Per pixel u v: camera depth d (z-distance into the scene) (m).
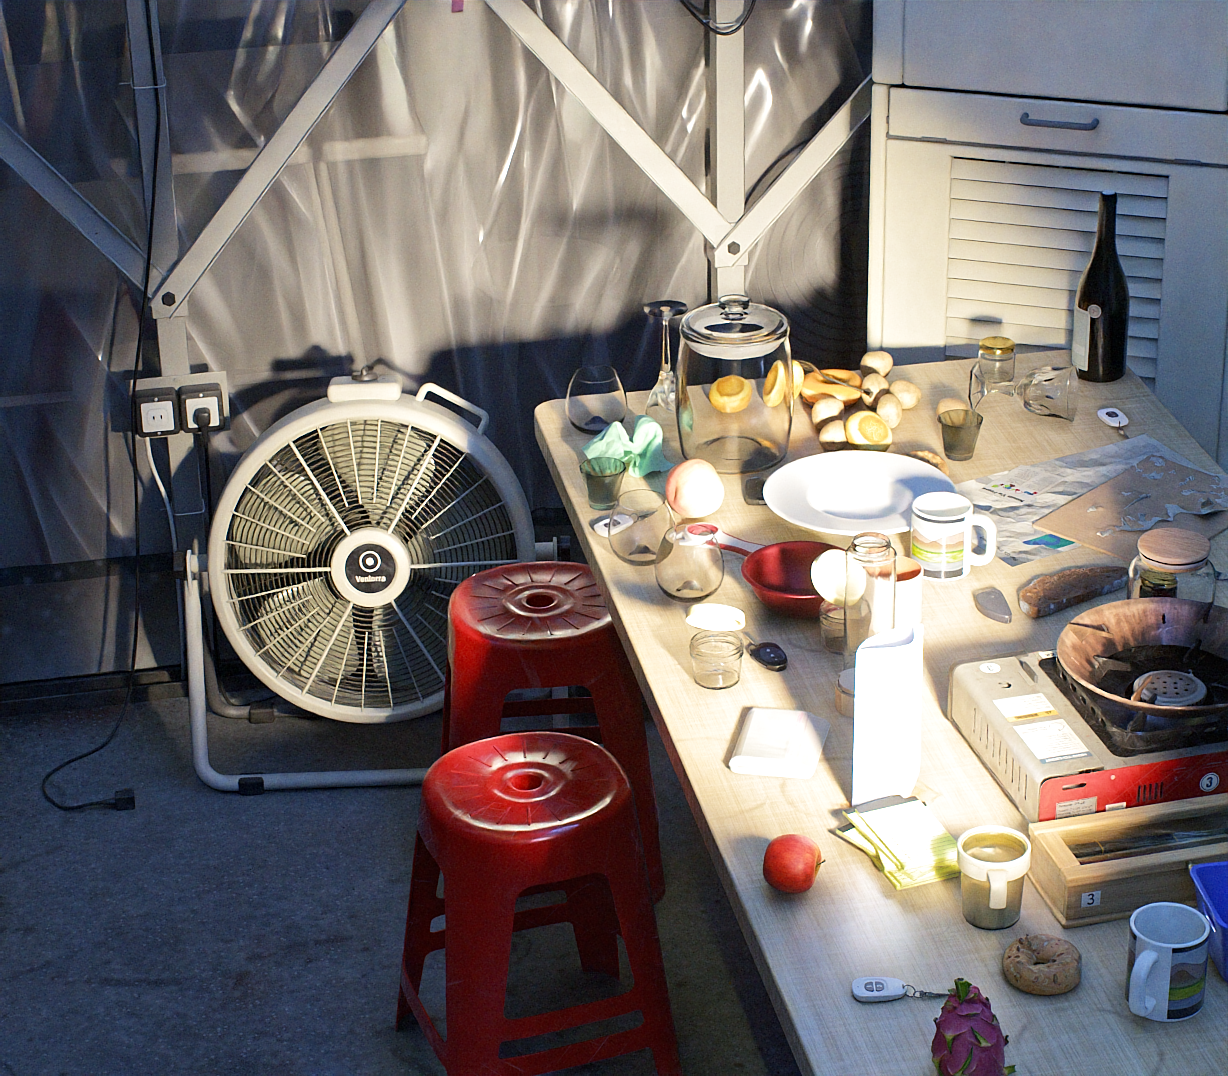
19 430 6.311
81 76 5.755
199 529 5.117
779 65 5.685
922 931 3.206
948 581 3.950
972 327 4.766
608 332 6.730
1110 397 4.487
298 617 4.902
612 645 4.475
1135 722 3.382
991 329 4.756
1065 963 3.097
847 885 3.291
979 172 4.647
